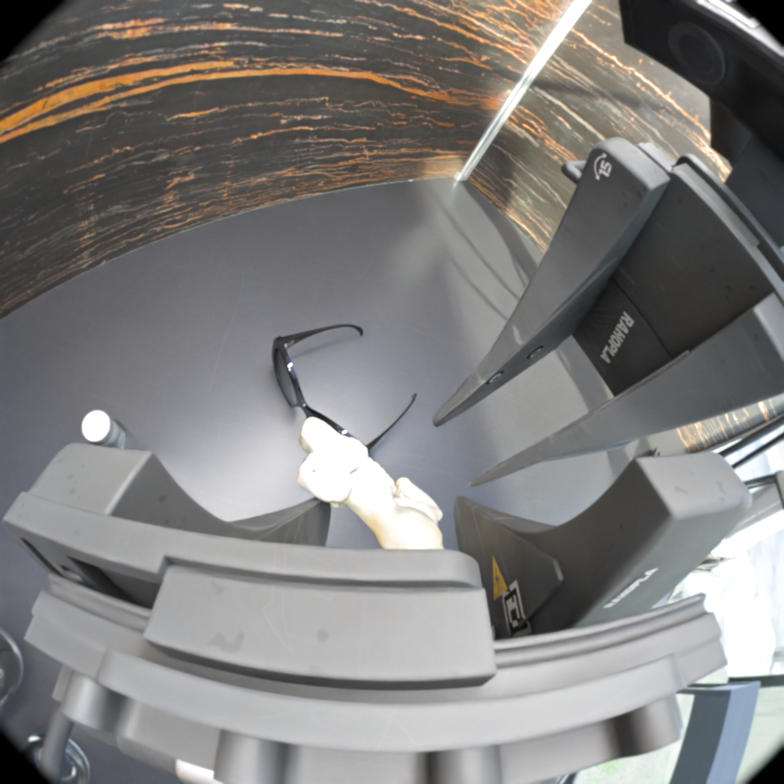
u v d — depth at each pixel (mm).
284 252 462
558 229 92
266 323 405
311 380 397
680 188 60
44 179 195
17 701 116
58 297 302
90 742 138
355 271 496
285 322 416
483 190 771
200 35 191
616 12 316
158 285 367
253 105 315
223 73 250
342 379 413
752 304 57
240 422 346
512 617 74
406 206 624
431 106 499
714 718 525
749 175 51
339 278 479
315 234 500
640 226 77
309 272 463
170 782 153
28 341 267
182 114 263
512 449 467
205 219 426
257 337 393
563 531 57
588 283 93
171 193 346
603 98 460
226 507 305
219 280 404
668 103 379
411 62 381
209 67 232
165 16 148
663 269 82
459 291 566
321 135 430
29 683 136
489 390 144
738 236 52
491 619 90
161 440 304
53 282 296
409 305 507
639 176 61
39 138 157
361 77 367
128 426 294
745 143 67
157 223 367
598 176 71
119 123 217
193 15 165
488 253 657
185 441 314
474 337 531
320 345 421
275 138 384
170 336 350
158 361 333
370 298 484
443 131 585
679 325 87
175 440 310
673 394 77
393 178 639
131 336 330
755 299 55
